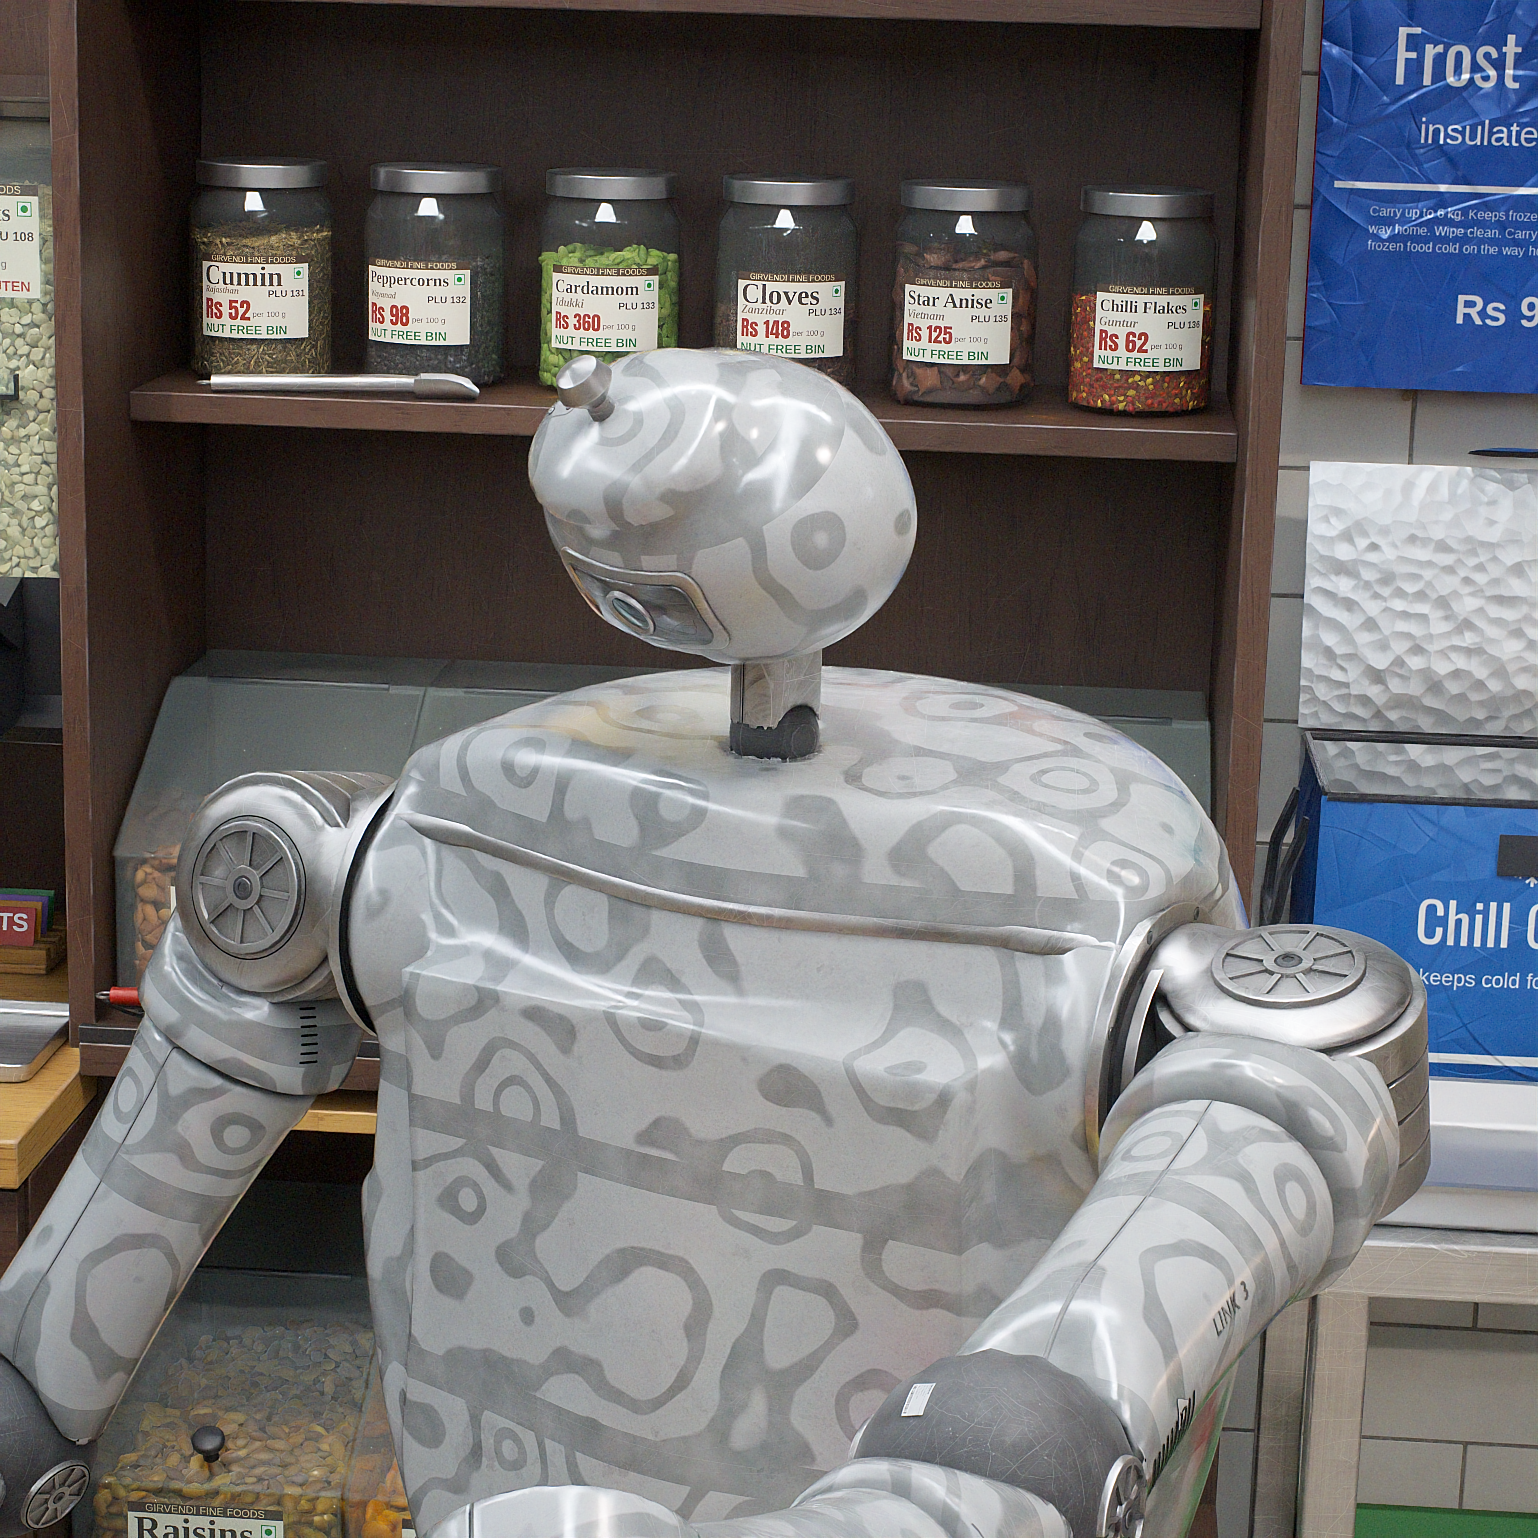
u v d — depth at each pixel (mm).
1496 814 2526
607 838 1488
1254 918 2849
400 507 2814
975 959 1426
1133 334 2561
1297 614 2789
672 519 1391
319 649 2847
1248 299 2470
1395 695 2714
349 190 2759
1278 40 2339
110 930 2600
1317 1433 2382
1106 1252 1222
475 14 2719
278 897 1591
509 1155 1524
